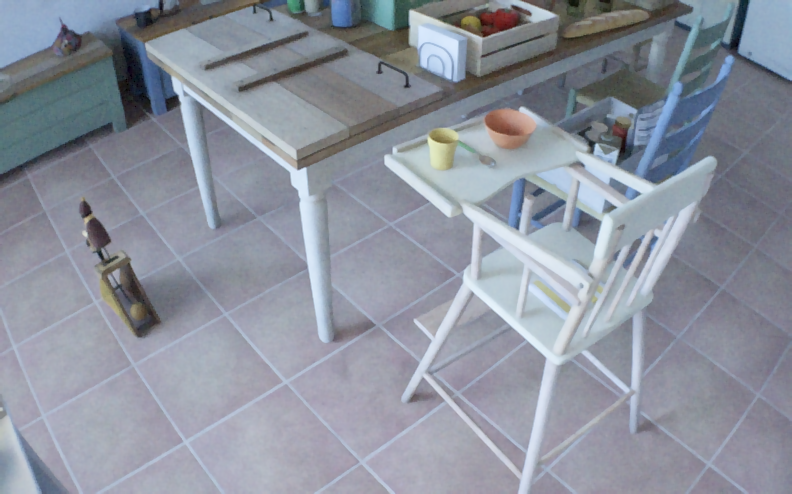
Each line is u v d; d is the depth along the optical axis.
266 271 2.241
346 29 1.986
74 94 2.688
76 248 2.330
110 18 2.994
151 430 1.736
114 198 2.570
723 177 2.719
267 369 1.921
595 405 1.813
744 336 1.993
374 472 1.661
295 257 2.296
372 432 1.758
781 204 2.575
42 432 1.696
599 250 1.013
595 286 1.088
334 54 1.744
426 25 1.692
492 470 1.662
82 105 2.750
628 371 1.904
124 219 2.462
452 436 1.747
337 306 2.119
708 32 1.871
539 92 3.254
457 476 1.650
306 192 1.570
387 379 1.898
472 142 1.483
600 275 1.065
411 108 1.566
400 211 2.492
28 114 2.564
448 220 2.452
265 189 2.600
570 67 2.075
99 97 2.793
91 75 2.699
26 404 1.768
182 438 1.723
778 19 3.421
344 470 1.665
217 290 2.169
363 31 1.971
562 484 1.620
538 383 1.881
